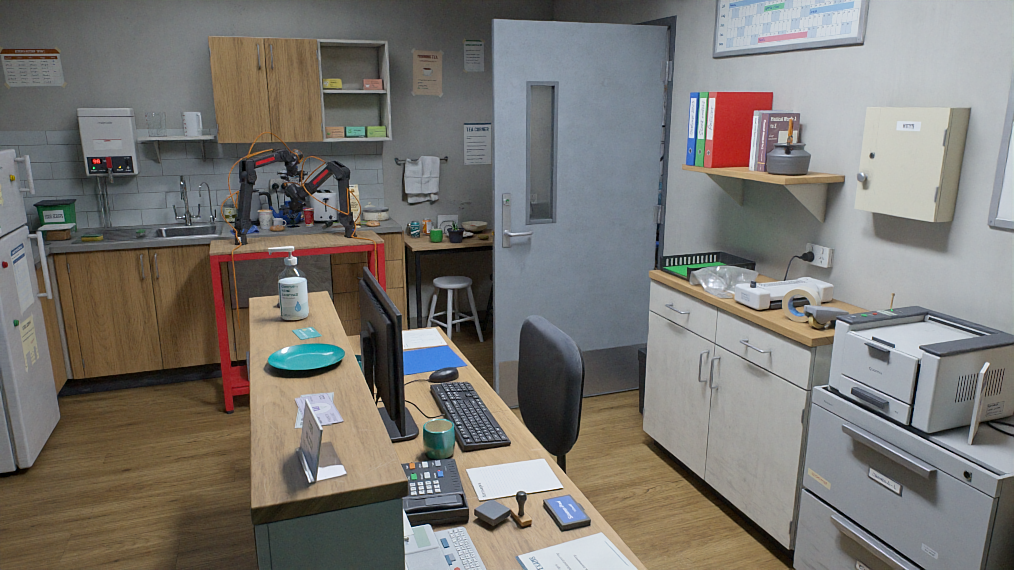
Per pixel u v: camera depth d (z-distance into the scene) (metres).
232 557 2.603
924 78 2.311
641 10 3.905
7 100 4.042
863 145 2.458
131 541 2.698
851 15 2.559
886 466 2.048
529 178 3.575
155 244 3.929
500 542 1.486
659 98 3.724
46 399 3.457
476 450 1.880
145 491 3.047
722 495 2.955
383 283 3.950
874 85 2.498
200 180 4.487
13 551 2.639
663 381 3.195
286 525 1.037
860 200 2.490
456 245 4.633
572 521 1.535
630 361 4.052
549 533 1.517
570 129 3.593
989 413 2.024
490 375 4.342
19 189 3.324
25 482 3.120
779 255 3.028
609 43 3.556
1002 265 2.119
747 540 2.700
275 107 4.248
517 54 3.407
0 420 3.077
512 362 3.790
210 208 4.436
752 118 2.966
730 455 2.767
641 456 3.344
